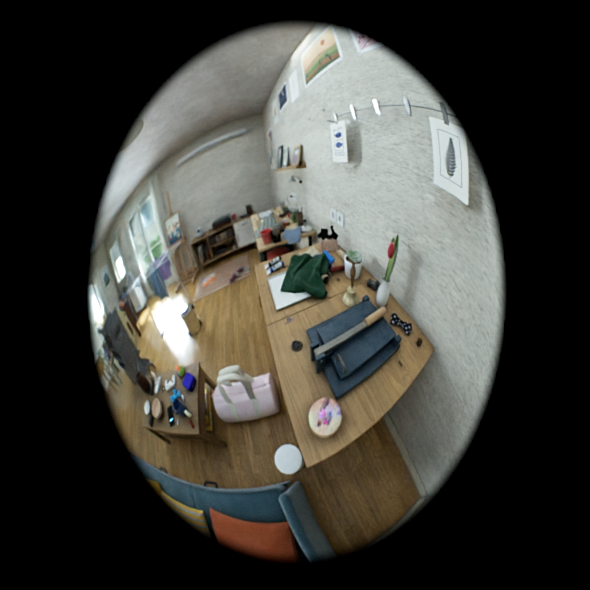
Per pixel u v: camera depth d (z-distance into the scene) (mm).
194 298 2306
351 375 446
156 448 523
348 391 420
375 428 844
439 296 386
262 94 1330
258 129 2320
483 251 123
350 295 669
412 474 390
